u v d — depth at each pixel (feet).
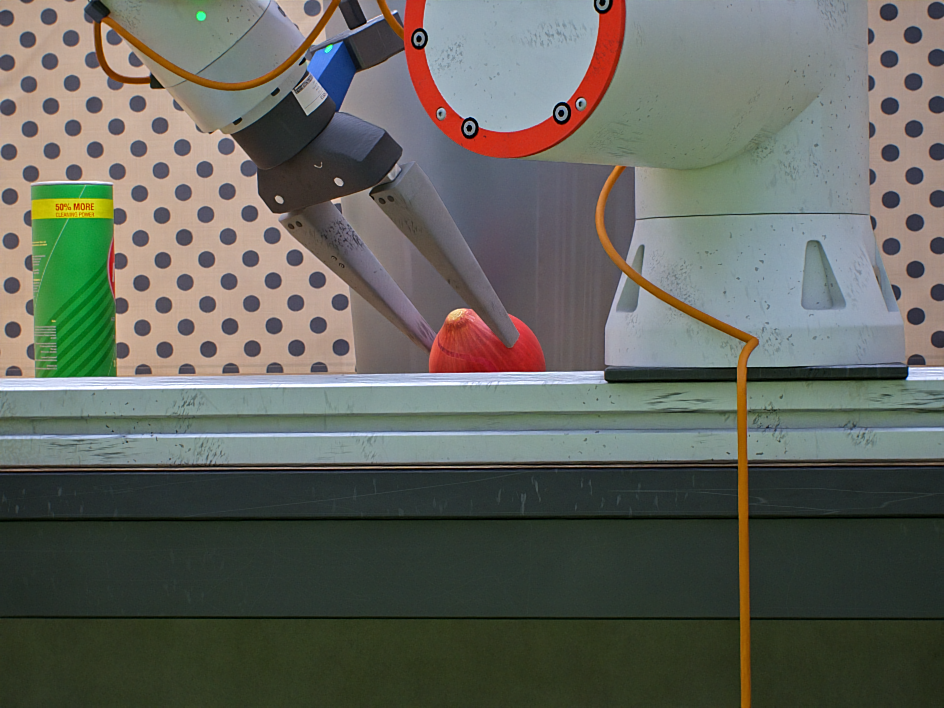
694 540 3.349
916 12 7.422
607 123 2.980
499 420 3.410
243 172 7.729
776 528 3.333
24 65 7.816
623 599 3.365
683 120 3.109
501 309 4.146
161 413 3.454
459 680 7.911
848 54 3.387
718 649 7.830
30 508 3.445
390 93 4.896
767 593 3.337
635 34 2.915
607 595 3.368
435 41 3.083
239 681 7.979
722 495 3.309
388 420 3.432
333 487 3.383
